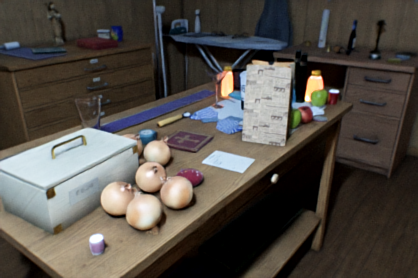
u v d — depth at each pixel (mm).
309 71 3469
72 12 3178
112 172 984
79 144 1018
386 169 2860
